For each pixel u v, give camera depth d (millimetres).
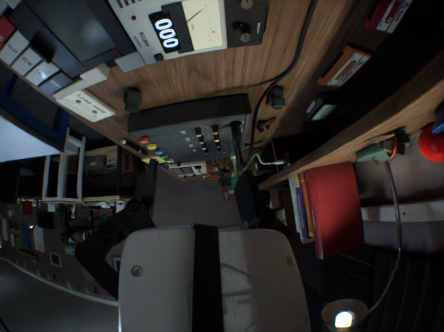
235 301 61
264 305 63
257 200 129
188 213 2152
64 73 129
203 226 87
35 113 1095
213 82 268
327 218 339
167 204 2194
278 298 66
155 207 2190
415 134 187
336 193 353
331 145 232
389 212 274
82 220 2166
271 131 506
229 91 297
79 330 970
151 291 57
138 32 114
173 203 2195
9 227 2050
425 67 60
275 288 70
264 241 90
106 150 1845
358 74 248
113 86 233
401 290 180
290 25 165
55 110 1171
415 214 195
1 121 156
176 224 2120
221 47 145
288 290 70
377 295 245
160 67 218
